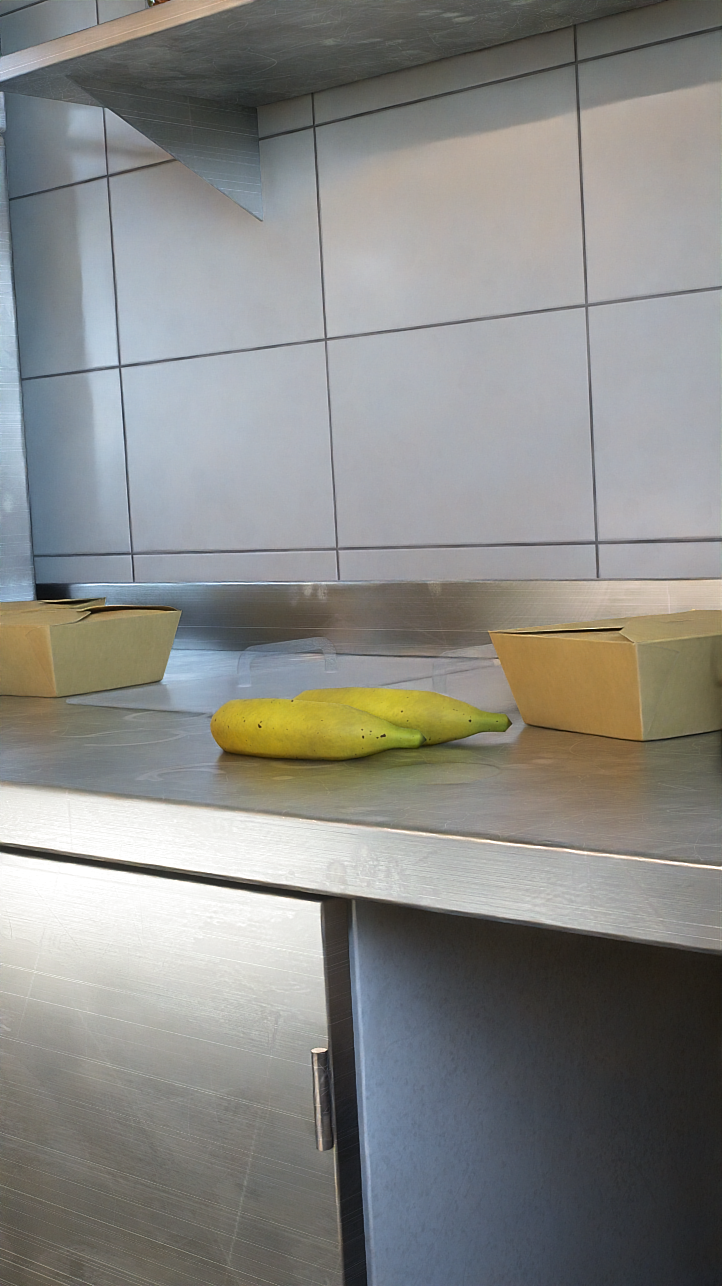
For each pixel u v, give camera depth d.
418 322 1.627
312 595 1.724
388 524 1.675
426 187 1.605
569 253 1.510
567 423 1.528
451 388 1.609
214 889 0.933
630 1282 1.090
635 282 1.470
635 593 1.478
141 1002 0.982
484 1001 0.977
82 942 1.012
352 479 1.699
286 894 0.900
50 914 1.029
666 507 1.471
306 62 1.553
